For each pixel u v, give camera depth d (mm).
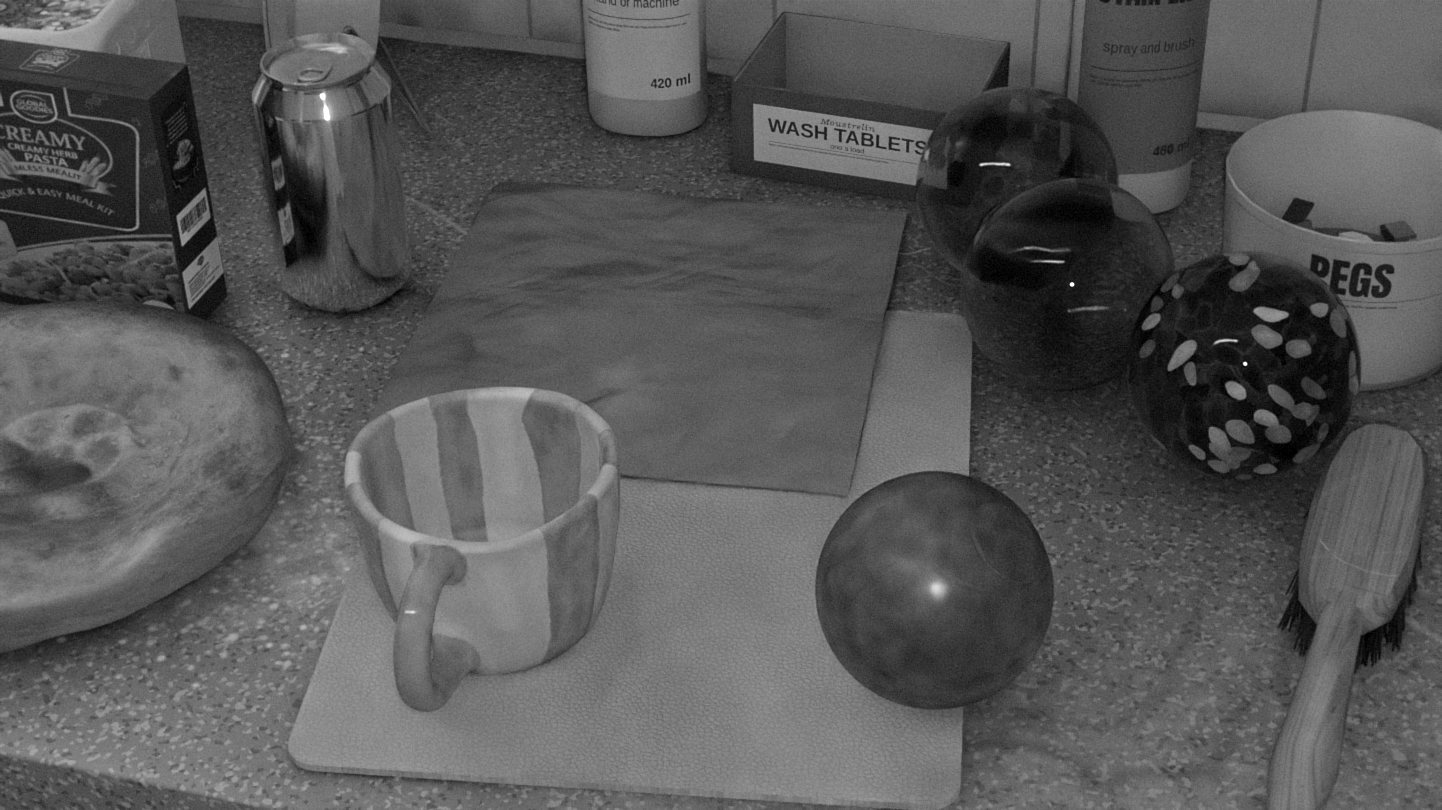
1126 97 1115
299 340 1079
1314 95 1213
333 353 1069
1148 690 867
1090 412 1018
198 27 1363
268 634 904
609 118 1235
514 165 1215
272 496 941
